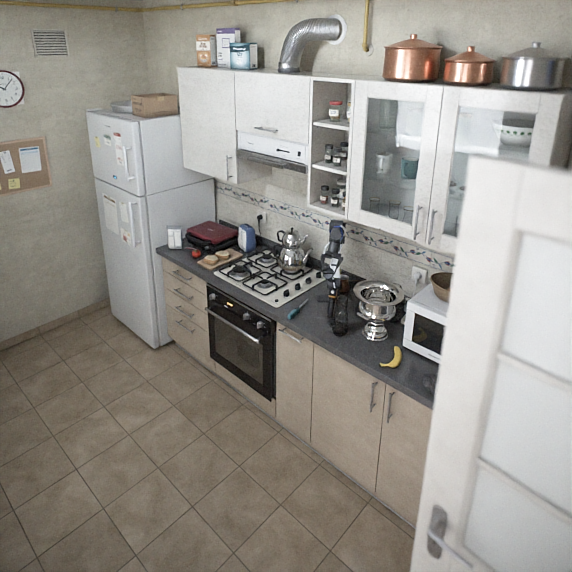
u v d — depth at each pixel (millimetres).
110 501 2436
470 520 1253
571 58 1824
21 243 3544
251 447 2763
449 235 2016
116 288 3815
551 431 1032
